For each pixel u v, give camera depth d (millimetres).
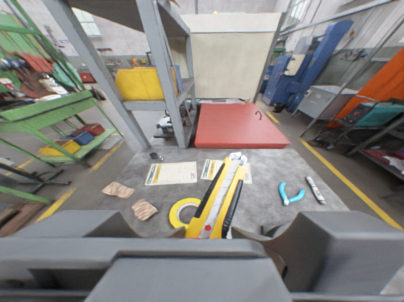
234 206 133
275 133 751
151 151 669
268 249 53
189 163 589
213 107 1146
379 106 1435
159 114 3249
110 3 326
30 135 2411
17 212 1150
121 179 517
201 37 886
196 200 415
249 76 1087
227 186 152
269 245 54
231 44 914
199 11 5319
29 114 1108
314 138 2152
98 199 1309
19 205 1228
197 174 536
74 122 2884
